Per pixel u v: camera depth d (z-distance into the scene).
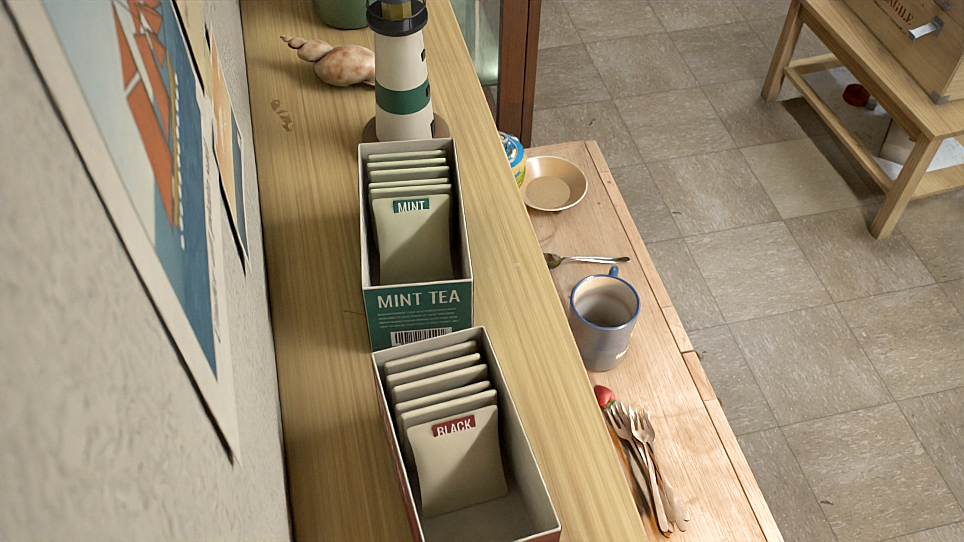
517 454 0.489
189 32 0.398
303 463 0.523
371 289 0.521
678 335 1.090
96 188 0.209
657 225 2.426
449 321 0.556
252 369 0.446
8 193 0.152
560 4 3.106
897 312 2.244
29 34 0.174
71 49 0.203
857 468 1.959
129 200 0.235
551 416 0.546
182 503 0.241
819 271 2.328
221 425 0.308
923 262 2.354
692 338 2.182
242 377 0.404
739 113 2.739
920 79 2.193
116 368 0.199
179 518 0.234
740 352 2.157
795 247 2.382
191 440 0.267
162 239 0.268
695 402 1.026
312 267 0.621
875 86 2.280
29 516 0.137
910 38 2.114
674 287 2.286
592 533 0.498
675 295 2.268
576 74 2.852
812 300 2.265
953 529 1.871
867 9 2.343
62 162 0.186
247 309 0.469
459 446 0.478
